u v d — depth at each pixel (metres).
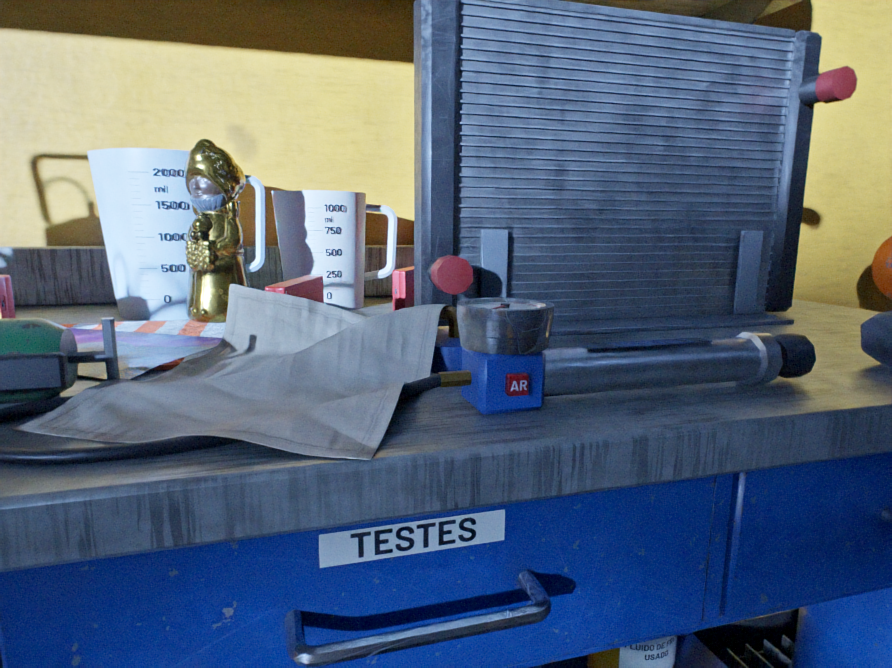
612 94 0.662
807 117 0.727
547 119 0.645
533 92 0.636
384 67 0.913
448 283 0.583
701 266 0.736
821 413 0.383
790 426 0.373
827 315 0.791
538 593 0.350
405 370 0.445
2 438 0.324
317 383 0.425
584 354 0.393
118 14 0.804
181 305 0.711
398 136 0.938
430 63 0.589
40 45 0.785
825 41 1.133
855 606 0.964
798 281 1.217
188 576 0.312
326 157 0.912
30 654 0.296
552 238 0.672
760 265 0.761
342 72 0.897
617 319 0.705
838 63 1.150
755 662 1.244
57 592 0.295
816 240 1.212
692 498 0.400
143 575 0.305
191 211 0.699
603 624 0.397
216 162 0.638
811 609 1.055
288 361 0.437
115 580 0.302
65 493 0.262
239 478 0.282
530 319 0.353
